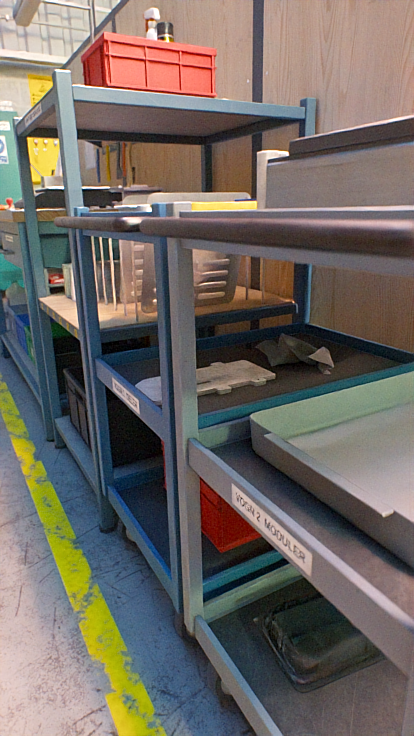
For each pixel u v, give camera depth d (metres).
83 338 1.198
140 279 1.522
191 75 1.216
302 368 1.141
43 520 1.444
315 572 0.506
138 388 1.007
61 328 2.512
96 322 1.141
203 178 1.889
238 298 1.599
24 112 5.226
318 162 0.536
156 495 1.269
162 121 1.503
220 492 0.675
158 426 0.851
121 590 1.171
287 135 1.494
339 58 1.267
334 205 0.527
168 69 1.185
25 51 5.213
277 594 0.935
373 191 0.478
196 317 1.358
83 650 1.014
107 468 1.261
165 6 2.018
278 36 1.455
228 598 0.899
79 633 1.055
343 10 1.230
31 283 1.738
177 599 0.897
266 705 0.728
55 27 5.256
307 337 1.409
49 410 1.896
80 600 1.144
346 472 0.685
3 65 5.021
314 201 0.553
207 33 1.782
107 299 1.637
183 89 1.216
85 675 0.959
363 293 1.332
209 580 0.937
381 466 0.699
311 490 0.635
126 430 1.464
